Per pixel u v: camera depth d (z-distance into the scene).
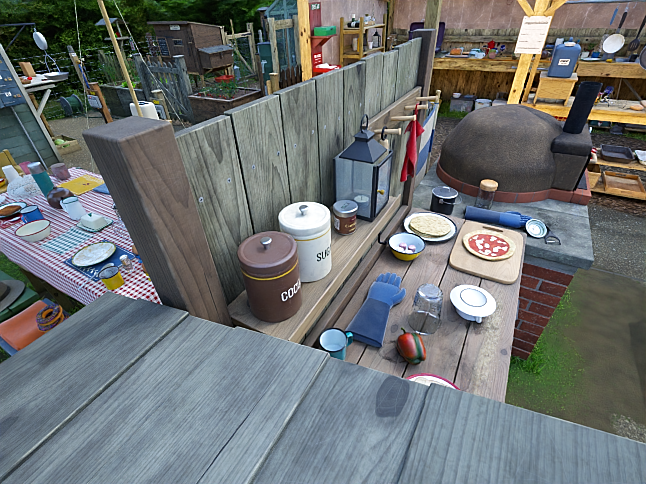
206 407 0.309
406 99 1.156
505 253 1.313
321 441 0.258
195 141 0.457
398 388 0.279
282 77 4.524
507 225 1.630
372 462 0.235
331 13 4.381
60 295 2.324
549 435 0.214
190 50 7.063
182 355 0.392
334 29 3.980
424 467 0.218
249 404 0.299
